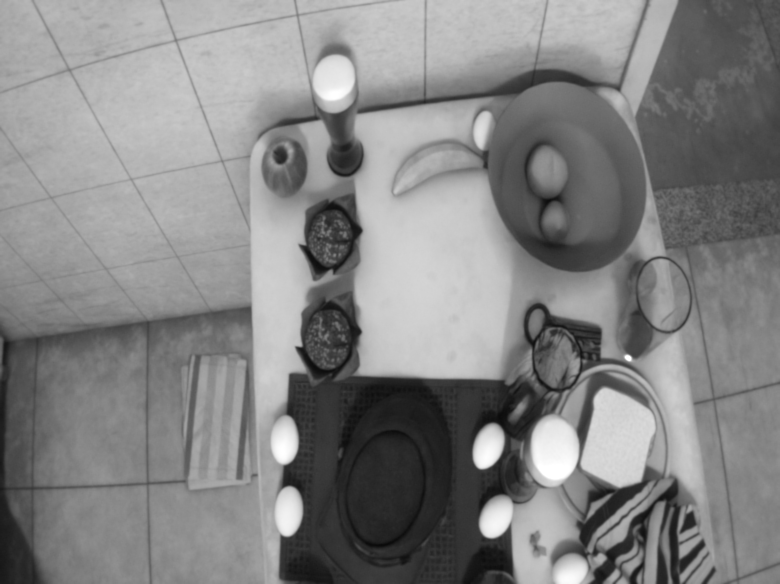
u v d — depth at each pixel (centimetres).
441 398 99.0
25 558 159.7
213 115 112.8
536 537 93.0
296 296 104.3
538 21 103.7
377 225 107.4
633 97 120.5
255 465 167.7
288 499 91.0
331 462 96.6
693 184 188.3
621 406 92.9
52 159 113.5
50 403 172.7
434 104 113.7
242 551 161.4
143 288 162.6
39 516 163.3
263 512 94.9
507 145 105.5
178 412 171.8
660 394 98.5
